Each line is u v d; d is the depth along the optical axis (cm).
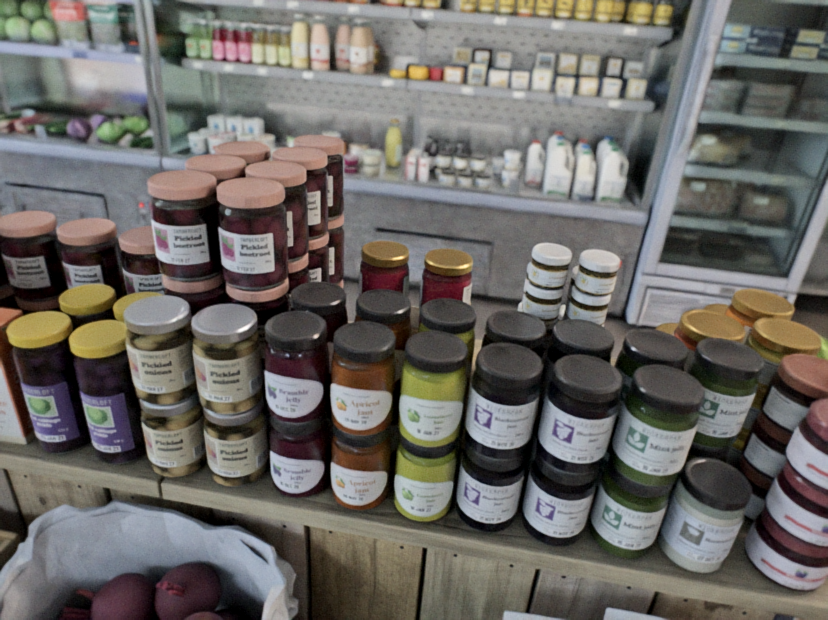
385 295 69.5
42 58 365.2
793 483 59.5
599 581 70.1
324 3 285.3
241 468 68.9
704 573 64.2
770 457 66.7
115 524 74.1
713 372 62.1
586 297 69.9
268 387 63.4
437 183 309.3
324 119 352.6
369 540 74.0
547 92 286.2
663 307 293.7
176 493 70.7
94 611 68.6
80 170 324.6
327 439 68.2
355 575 77.5
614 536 63.8
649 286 298.8
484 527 66.1
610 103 283.5
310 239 81.5
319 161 77.1
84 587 78.1
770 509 62.4
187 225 64.7
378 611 80.1
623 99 281.9
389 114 344.7
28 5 336.6
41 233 80.4
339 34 303.4
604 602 71.5
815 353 69.3
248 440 67.6
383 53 330.1
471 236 303.3
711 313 74.8
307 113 352.7
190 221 64.7
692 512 61.3
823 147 264.3
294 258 74.2
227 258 65.8
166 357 63.2
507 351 61.1
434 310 67.0
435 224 303.7
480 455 62.2
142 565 76.3
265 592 70.1
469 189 292.9
